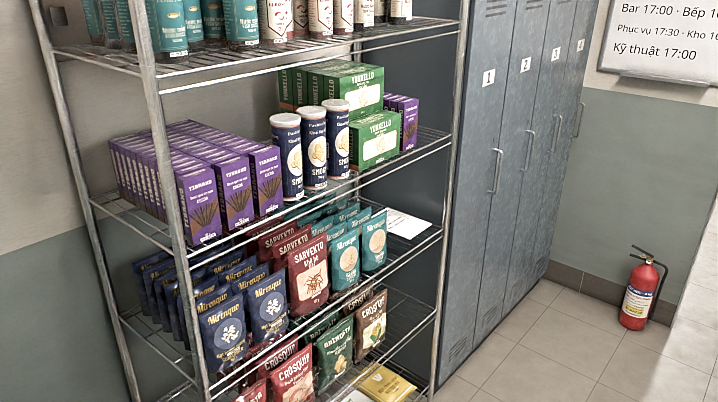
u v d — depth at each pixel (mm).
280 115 1206
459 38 1570
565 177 2868
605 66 2532
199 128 1277
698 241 2530
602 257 2880
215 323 1185
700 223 2498
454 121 1682
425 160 1886
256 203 1167
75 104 1203
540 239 2788
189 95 1424
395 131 1491
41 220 1219
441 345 2158
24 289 1235
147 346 1559
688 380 2423
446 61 1693
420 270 2088
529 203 2480
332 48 1798
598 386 2388
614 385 2394
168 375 1656
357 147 1382
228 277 1327
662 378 2434
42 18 1072
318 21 1154
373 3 1263
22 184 1165
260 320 1294
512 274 2593
